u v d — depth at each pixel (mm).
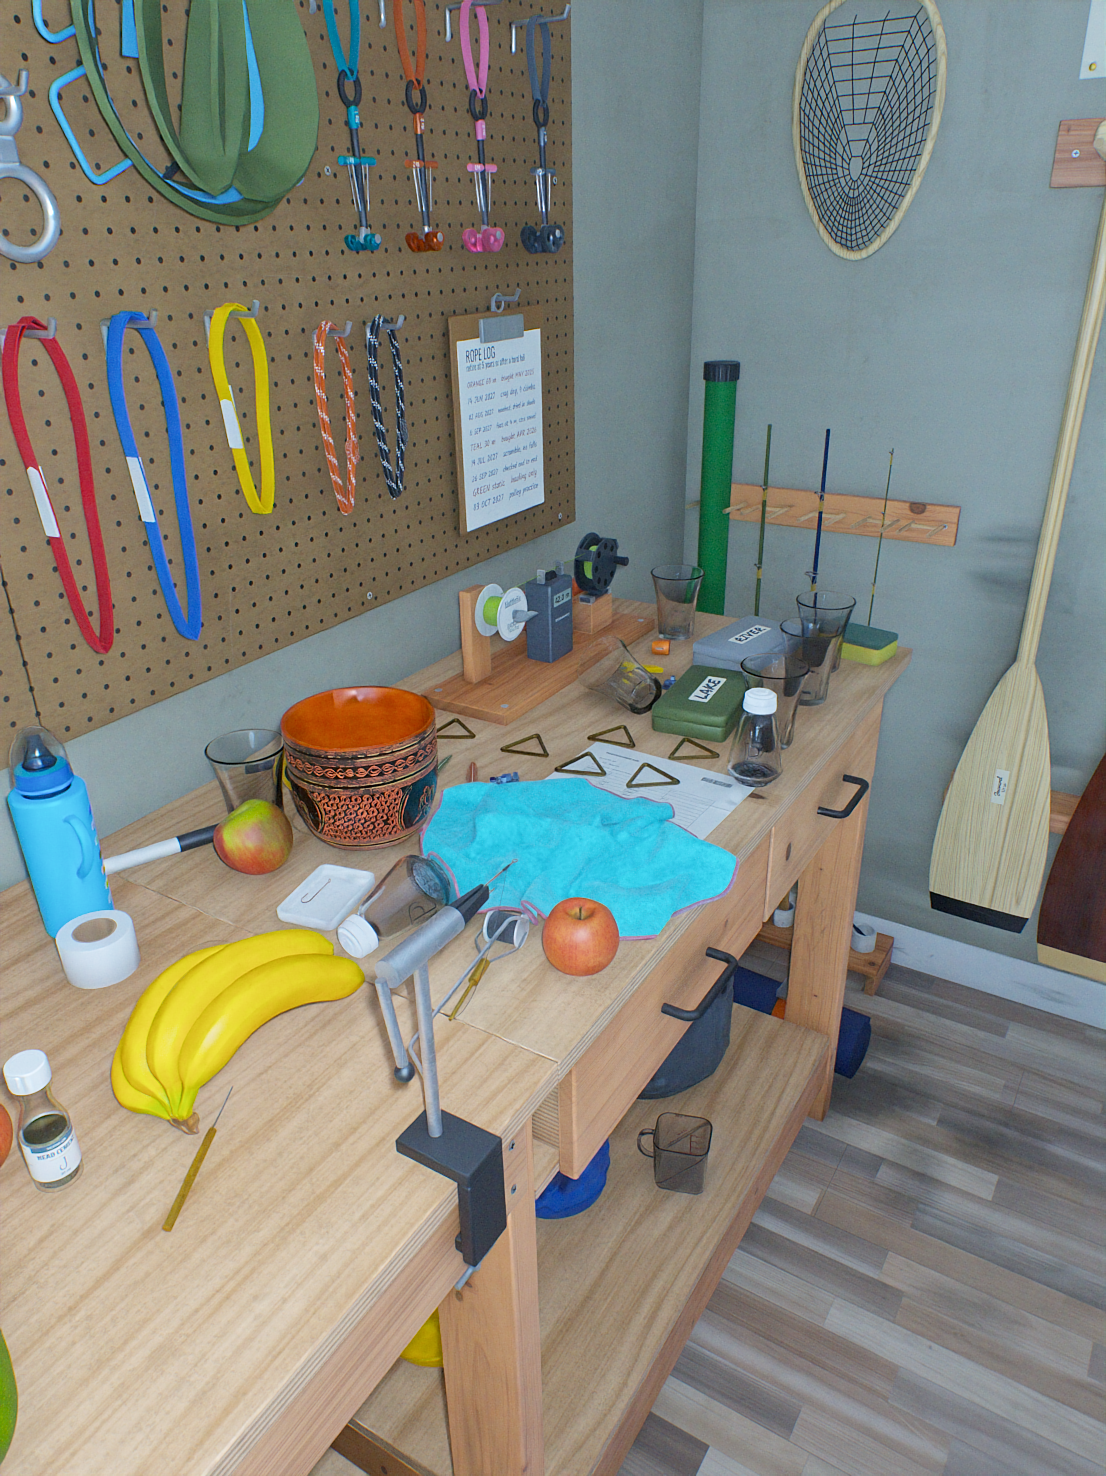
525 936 921
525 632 1632
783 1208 1746
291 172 976
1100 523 1781
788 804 1164
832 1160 1833
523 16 1368
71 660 1012
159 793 1169
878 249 1799
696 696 1311
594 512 1858
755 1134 1630
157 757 1156
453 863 1001
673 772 1204
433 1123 707
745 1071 1751
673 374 1999
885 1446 1404
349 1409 662
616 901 948
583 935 850
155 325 1010
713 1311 1583
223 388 1040
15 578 946
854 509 1972
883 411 1896
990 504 1861
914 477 1912
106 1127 741
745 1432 1423
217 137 905
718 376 1917
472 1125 721
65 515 974
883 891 2275
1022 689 1868
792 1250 1674
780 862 1228
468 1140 709
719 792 1159
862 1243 1683
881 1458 1390
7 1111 757
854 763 1433
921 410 1862
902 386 1863
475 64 1311
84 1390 573
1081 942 1990
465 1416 1020
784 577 2118
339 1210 675
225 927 952
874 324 1848
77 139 907
